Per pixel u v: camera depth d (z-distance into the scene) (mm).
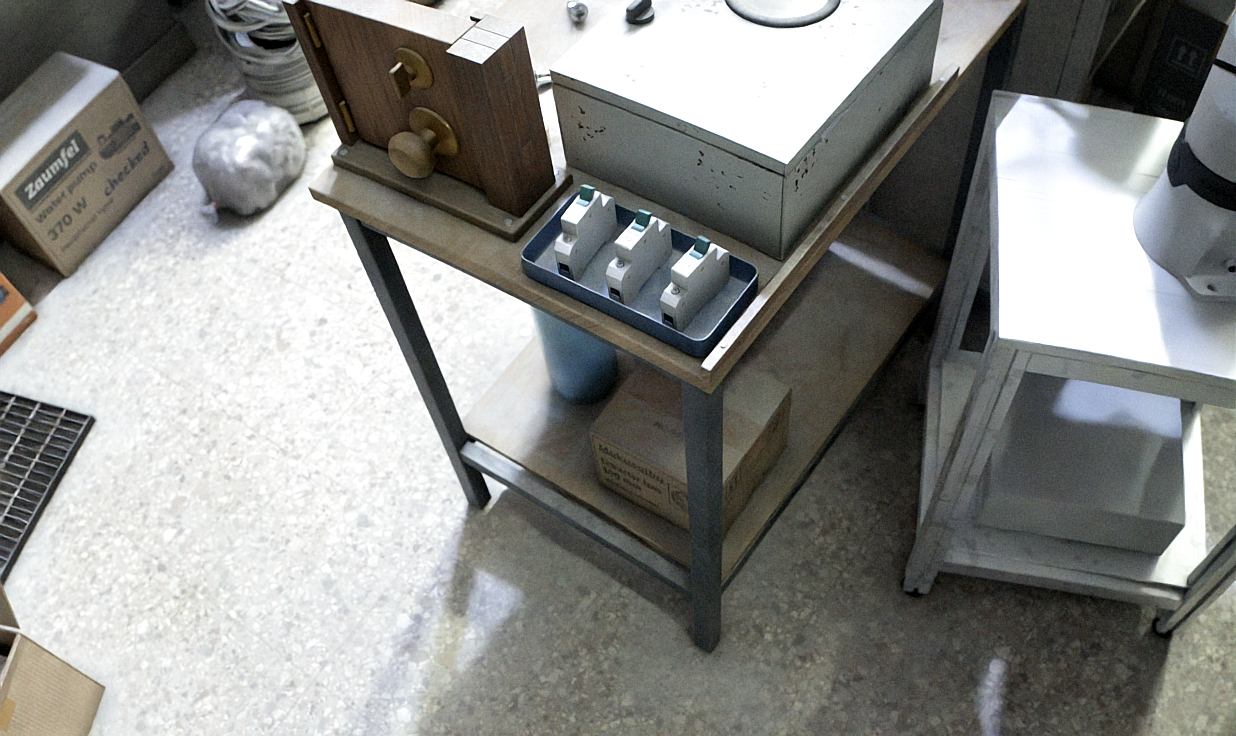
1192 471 1452
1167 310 976
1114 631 1556
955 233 1503
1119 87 1713
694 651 1662
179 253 2097
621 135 937
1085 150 1048
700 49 890
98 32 2070
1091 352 977
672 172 941
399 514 1818
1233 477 1588
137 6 2102
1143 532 1379
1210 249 925
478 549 1774
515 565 1754
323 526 1837
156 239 2124
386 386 1900
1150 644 1540
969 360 1563
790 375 1545
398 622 1760
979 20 1016
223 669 1792
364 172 1064
